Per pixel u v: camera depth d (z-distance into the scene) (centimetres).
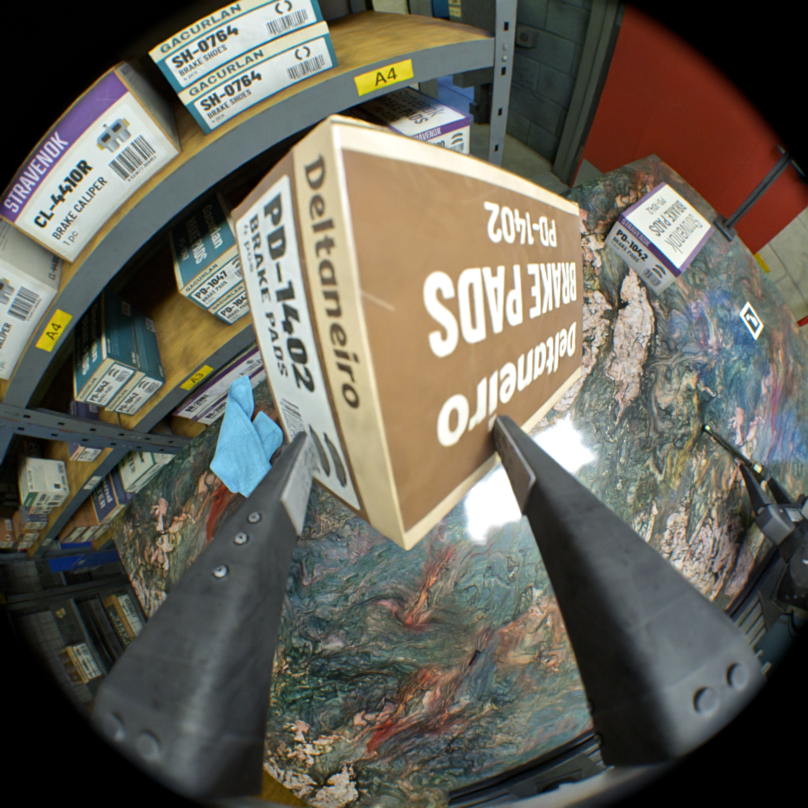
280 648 36.0
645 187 44.5
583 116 95.0
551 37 72.9
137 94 13.3
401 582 36.6
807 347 32.4
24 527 42.1
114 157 16.9
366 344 5.9
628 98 66.8
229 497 41.7
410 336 6.6
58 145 10.6
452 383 8.0
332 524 39.2
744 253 38.9
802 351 32.7
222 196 41.0
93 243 22.0
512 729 29.1
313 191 5.2
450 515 37.7
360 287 5.5
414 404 7.2
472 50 23.1
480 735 29.5
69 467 52.0
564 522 5.7
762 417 32.9
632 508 34.6
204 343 51.4
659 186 36.0
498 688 31.4
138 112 14.8
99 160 15.8
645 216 35.0
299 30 16.3
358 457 7.8
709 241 40.5
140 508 43.3
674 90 47.3
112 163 17.3
